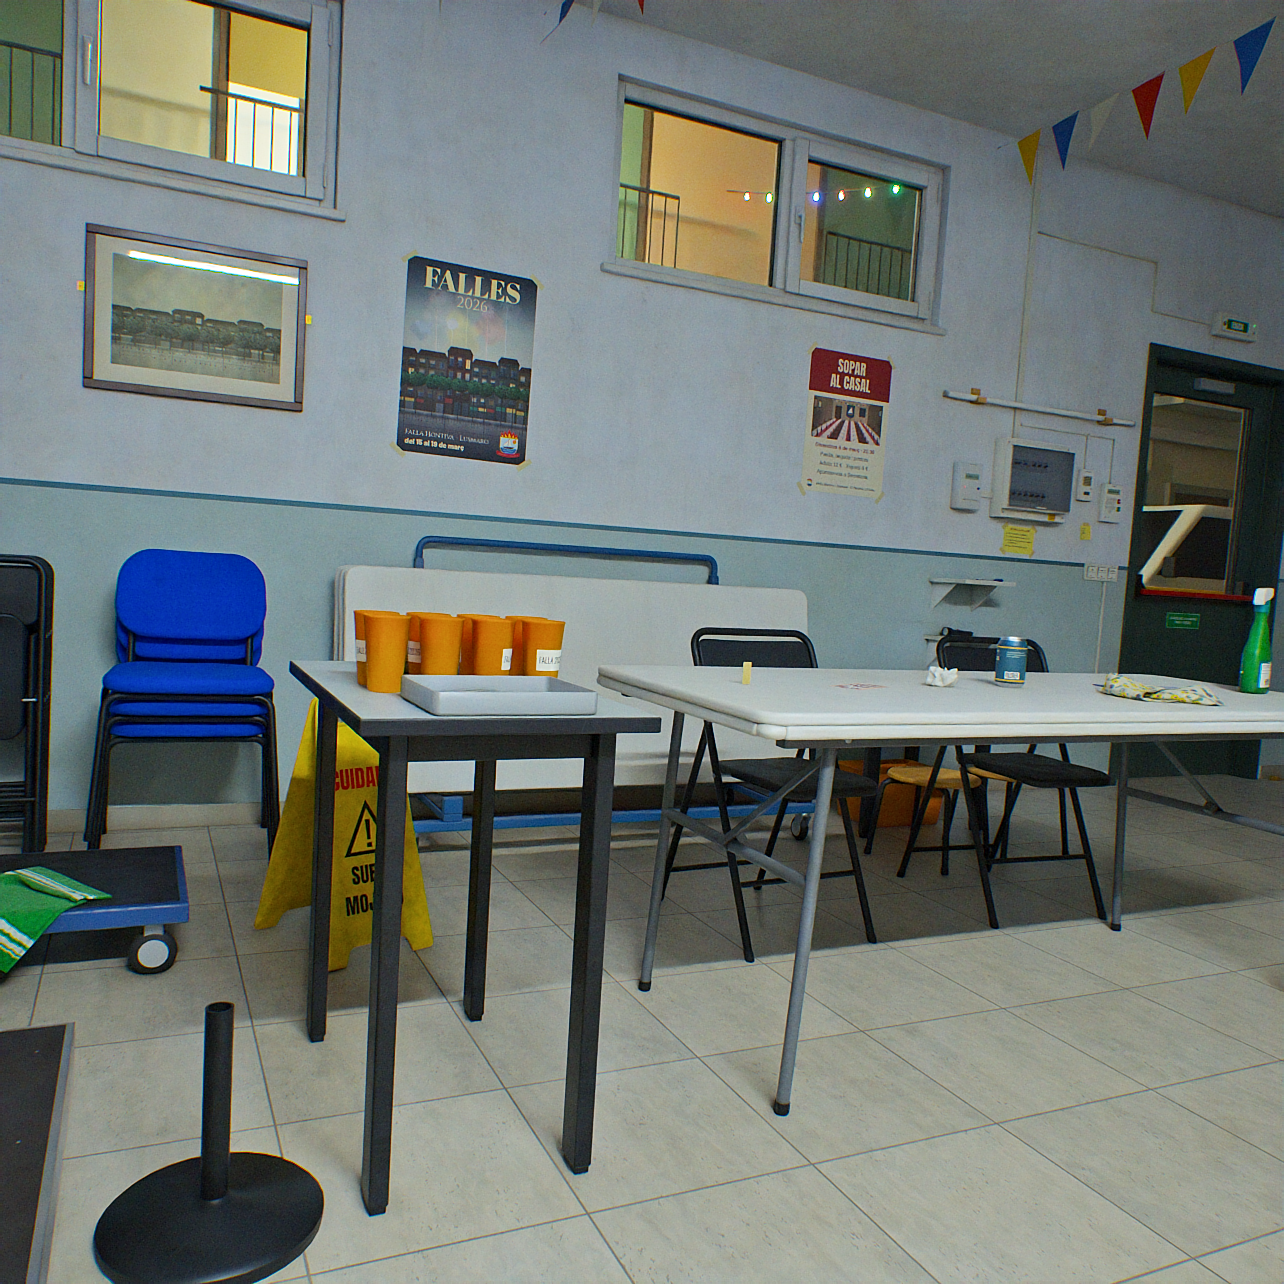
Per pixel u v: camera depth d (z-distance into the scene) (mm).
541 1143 1766
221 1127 1473
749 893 3223
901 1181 1719
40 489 3311
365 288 3665
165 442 3448
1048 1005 2491
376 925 1527
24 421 3276
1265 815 4917
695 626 4005
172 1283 1349
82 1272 1390
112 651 3441
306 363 3607
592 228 3990
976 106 4510
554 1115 1858
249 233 3493
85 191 3285
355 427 3696
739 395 4323
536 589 3740
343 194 3604
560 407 4005
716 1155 1762
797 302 4361
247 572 3357
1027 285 4890
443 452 3833
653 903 2416
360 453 3711
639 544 4198
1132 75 4160
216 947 2533
